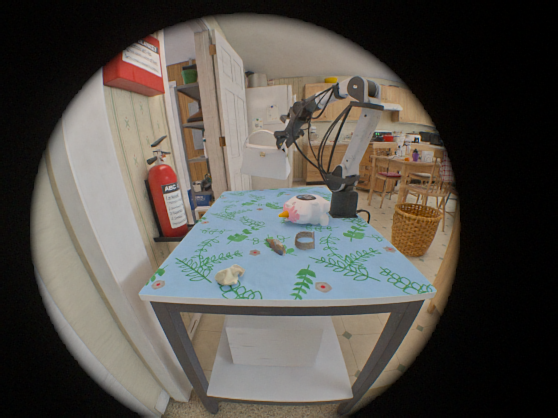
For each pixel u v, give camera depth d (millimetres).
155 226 757
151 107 714
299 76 3737
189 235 615
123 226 459
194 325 1076
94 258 402
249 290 363
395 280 342
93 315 446
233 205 878
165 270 445
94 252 394
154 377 661
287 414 656
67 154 303
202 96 1593
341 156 3820
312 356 611
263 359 645
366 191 3467
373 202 2871
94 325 445
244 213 765
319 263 421
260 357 641
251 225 648
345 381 570
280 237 550
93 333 437
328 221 625
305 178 4267
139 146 655
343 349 891
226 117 1717
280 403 558
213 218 742
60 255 370
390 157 2116
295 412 659
